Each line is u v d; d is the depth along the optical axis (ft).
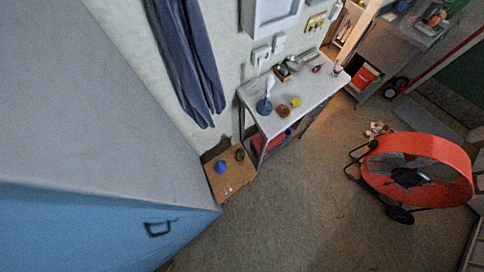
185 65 1.562
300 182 5.023
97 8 1.156
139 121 1.191
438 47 5.957
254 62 2.567
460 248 4.323
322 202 4.749
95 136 0.665
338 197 4.847
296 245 4.165
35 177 0.396
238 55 2.389
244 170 3.663
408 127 6.392
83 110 0.659
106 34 1.268
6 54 0.450
